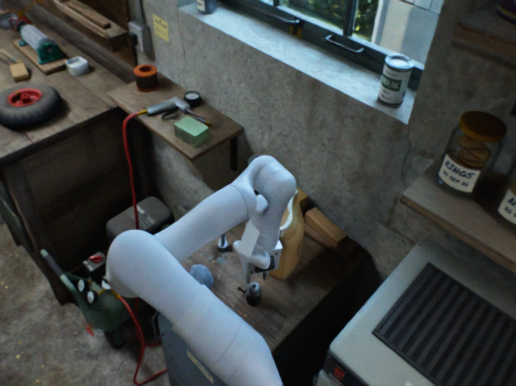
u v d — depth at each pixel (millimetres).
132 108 1551
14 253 2372
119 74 1959
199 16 1441
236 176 1676
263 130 1436
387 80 1054
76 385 1882
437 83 939
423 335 835
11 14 2381
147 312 2151
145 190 2215
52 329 2063
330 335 1457
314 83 1189
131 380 1908
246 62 1351
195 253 1278
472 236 786
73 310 2140
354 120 1145
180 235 778
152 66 1639
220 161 1712
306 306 1166
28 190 1725
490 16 664
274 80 1296
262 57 1291
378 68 1199
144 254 678
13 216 1858
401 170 1106
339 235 1282
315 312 1189
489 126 788
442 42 894
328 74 1195
